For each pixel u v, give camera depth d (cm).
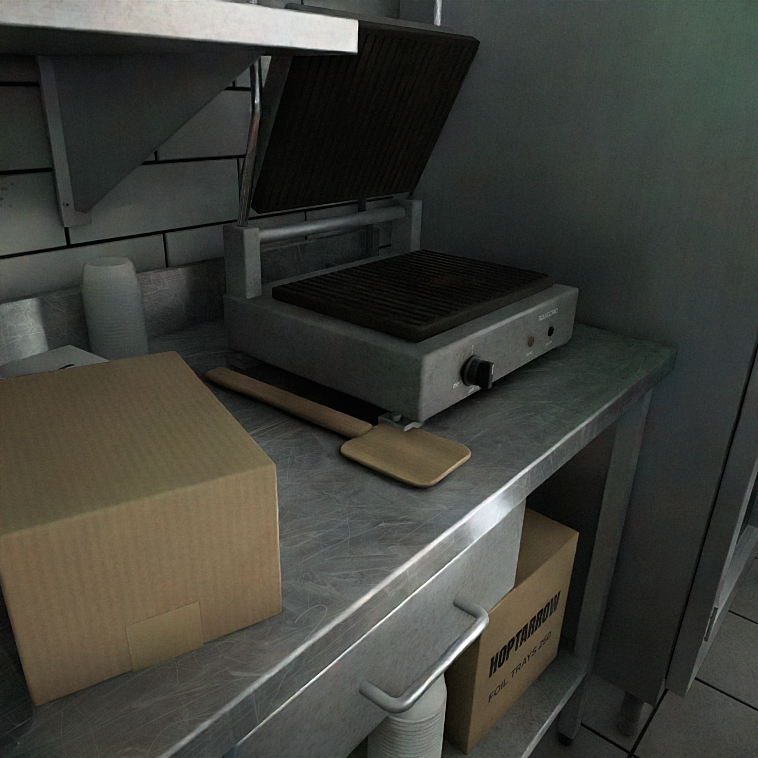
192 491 41.6
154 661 44.8
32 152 84.4
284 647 46.7
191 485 41.7
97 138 80.9
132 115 74.8
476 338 80.3
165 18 46.3
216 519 43.3
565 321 100.2
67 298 90.5
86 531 38.8
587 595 125.0
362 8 120.5
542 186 115.1
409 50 86.4
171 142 98.9
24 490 40.5
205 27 48.9
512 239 121.9
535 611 113.9
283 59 77.2
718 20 91.5
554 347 103.9
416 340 76.3
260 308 88.1
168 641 44.8
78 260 93.0
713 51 93.0
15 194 84.2
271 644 46.9
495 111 116.6
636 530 123.1
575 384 90.8
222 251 111.7
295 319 84.2
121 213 96.0
